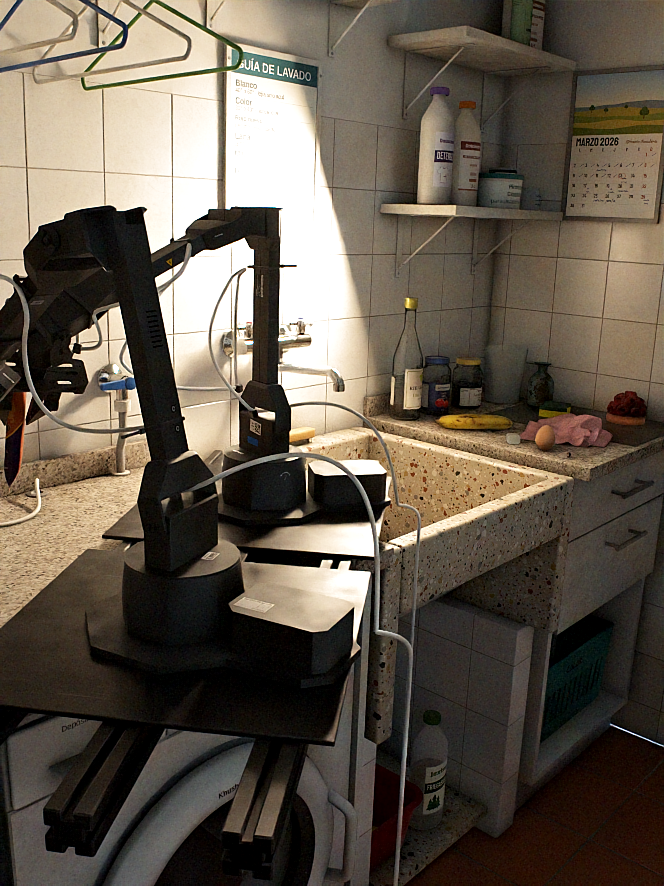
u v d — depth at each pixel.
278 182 1.832
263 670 0.846
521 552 1.682
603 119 2.212
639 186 2.179
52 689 0.811
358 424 2.192
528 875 1.892
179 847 1.120
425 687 2.077
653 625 2.352
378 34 1.976
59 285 0.925
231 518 1.272
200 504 0.919
